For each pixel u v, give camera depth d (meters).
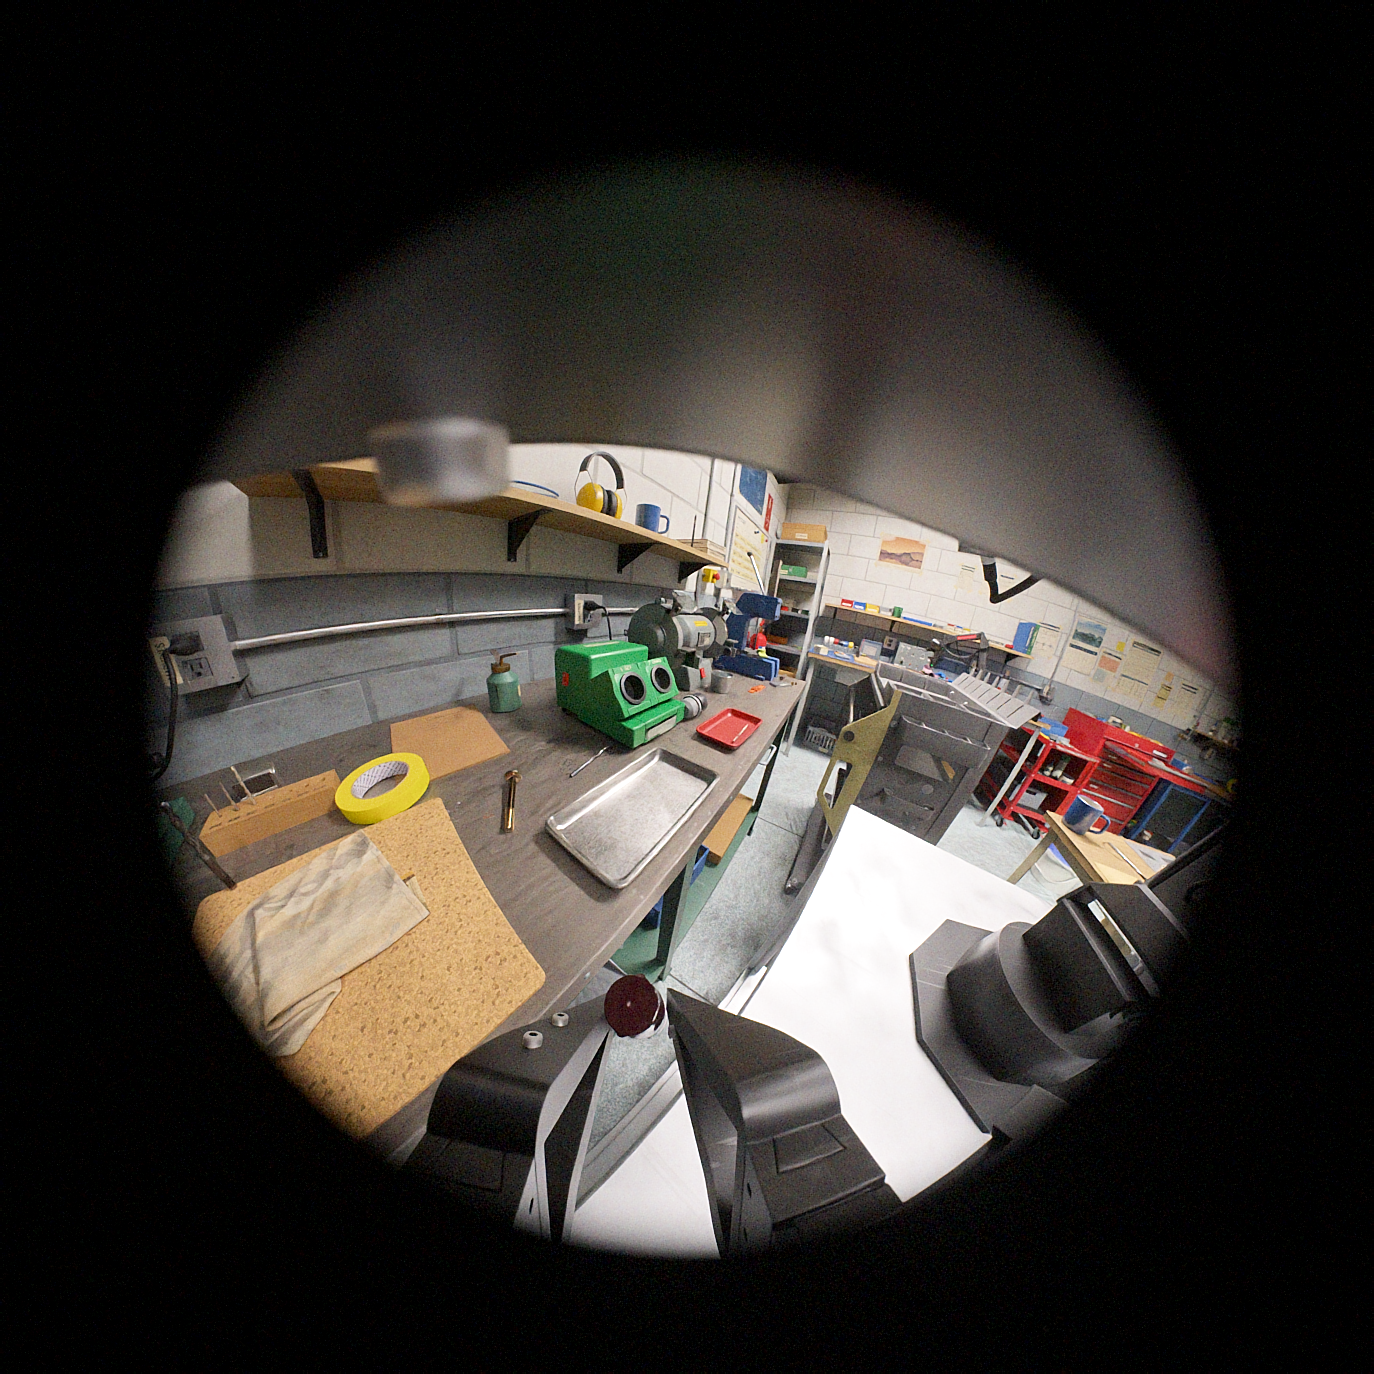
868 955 0.200
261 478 0.114
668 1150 0.072
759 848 1.289
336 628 0.292
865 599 2.115
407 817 0.235
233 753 0.177
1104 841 0.355
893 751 0.703
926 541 1.711
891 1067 0.108
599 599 0.782
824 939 0.220
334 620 0.295
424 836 0.222
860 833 0.368
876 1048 0.124
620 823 0.311
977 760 0.527
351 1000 0.079
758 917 0.939
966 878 0.275
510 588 0.585
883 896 0.264
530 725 0.493
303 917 0.101
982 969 0.130
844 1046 0.129
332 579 0.275
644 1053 0.487
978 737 0.555
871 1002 0.158
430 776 0.305
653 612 0.663
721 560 1.068
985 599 1.572
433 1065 0.073
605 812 0.324
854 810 0.418
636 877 0.249
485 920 0.170
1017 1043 0.075
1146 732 0.920
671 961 0.684
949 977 0.157
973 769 0.571
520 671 0.679
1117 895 0.079
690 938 0.841
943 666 1.883
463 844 0.234
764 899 1.019
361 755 0.300
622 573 0.891
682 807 0.353
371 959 0.108
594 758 0.425
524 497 0.384
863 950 0.205
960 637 1.435
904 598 1.934
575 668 0.491
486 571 0.521
